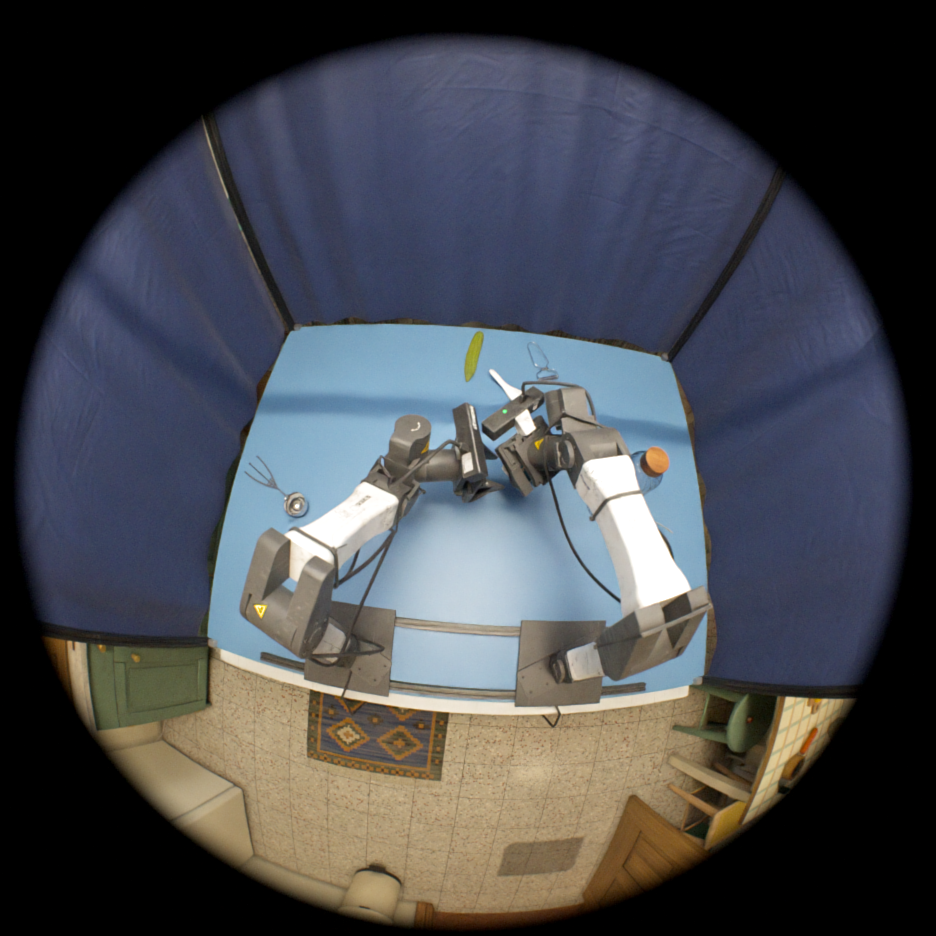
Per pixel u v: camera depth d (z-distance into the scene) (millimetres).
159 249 373
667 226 582
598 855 880
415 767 1129
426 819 1021
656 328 909
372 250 761
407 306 967
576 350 985
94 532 350
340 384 923
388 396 909
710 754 1075
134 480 471
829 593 343
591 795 1059
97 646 536
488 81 314
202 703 1061
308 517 787
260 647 668
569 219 625
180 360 568
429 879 842
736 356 682
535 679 636
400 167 527
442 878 848
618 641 309
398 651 686
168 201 331
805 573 414
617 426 892
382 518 473
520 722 1221
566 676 532
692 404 920
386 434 868
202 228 472
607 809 1016
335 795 1044
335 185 554
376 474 531
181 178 319
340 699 1232
